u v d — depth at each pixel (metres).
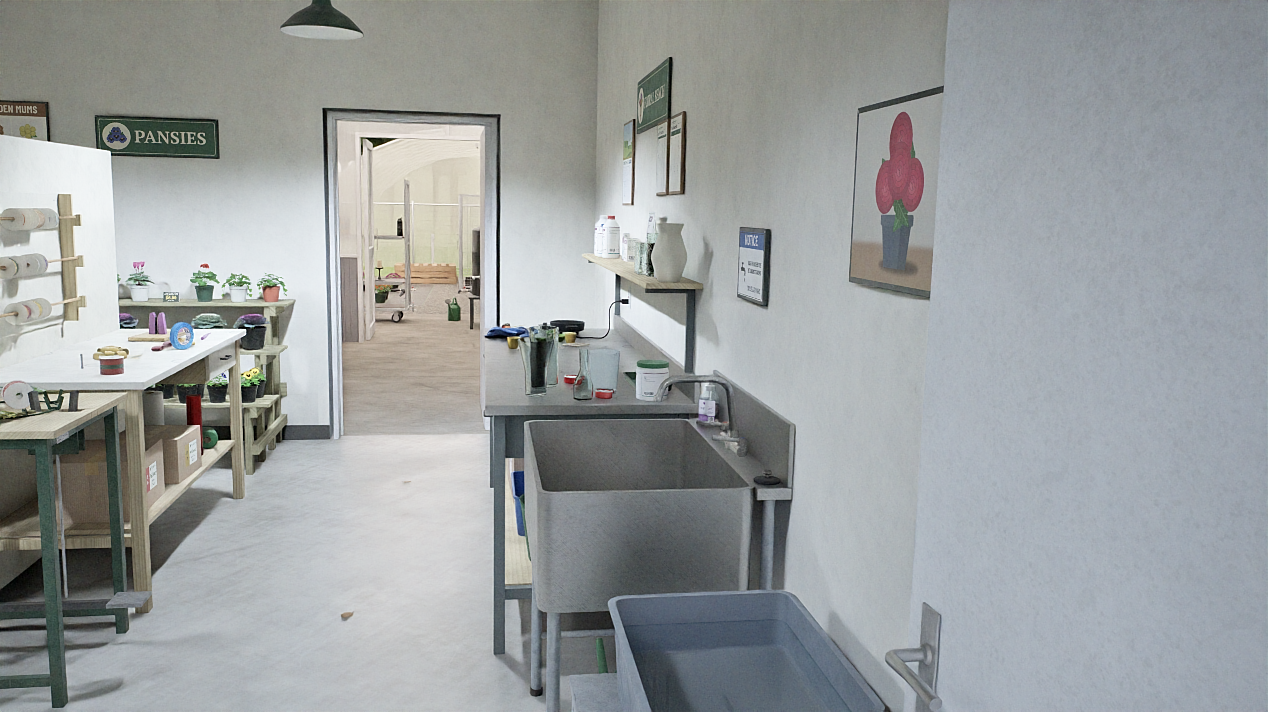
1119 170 0.886
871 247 1.883
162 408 4.988
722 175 3.129
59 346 4.370
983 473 1.114
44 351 4.221
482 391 7.413
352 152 11.046
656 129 4.322
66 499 3.789
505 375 3.941
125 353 4.125
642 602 2.071
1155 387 0.842
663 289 3.492
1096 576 0.920
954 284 1.175
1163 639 0.834
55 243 4.301
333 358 6.550
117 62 6.097
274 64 6.237
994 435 1.091
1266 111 0.726
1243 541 0.750
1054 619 0.984
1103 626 0.910
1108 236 0.901
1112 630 0.898
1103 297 0.908
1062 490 0.970
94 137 6.138
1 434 2.895
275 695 3.164
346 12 6.258
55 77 6.056
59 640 3.026
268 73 6.239
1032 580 1.021
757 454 2.667
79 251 4.586
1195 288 0.796
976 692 1.131
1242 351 0.750
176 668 3.331
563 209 6.644
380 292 15.951
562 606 2.369
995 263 1.087
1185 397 0.808
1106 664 0.907
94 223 4.763
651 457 3.183
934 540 1.227
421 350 10.800
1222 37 0.767
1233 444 0.759
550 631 2.398
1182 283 0.810
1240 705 0.753
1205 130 0.785
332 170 6.378
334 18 4.544
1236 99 0.754
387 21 6.303
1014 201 1.050
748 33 2.822
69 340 4.476
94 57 6.073
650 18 4.477
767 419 2.573
